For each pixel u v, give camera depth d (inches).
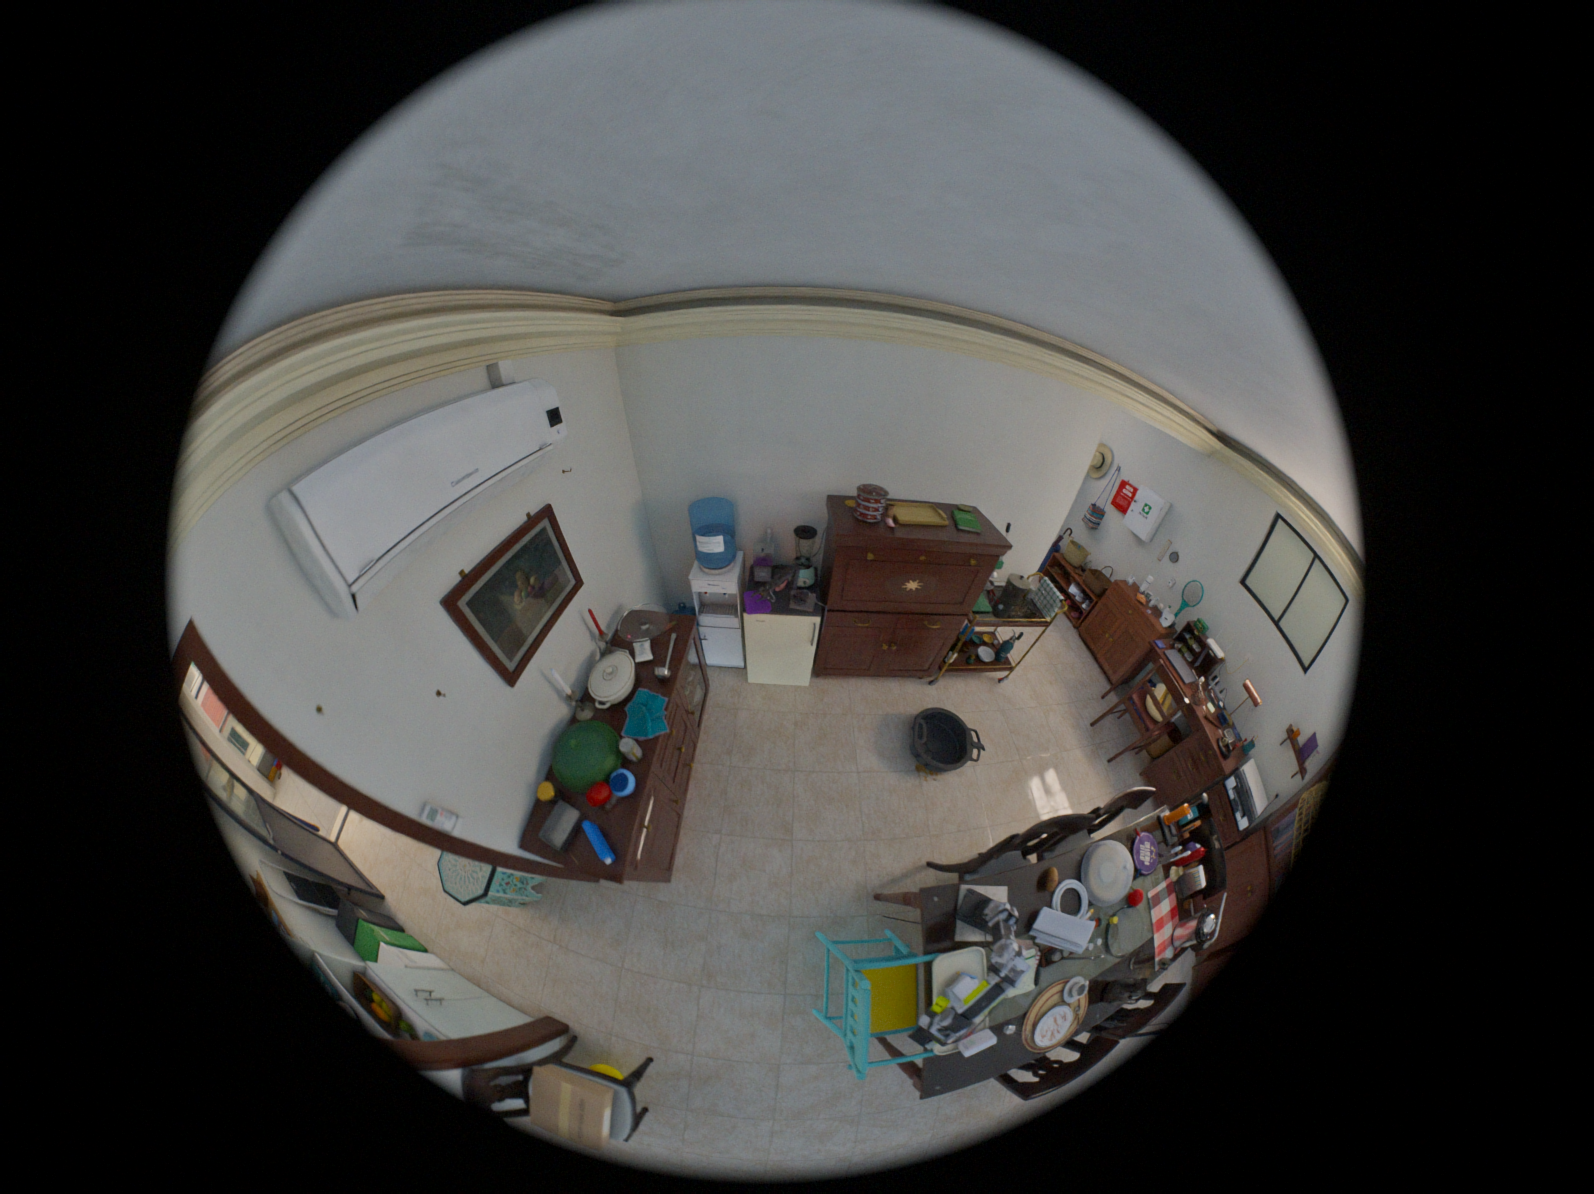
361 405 13.87
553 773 41.38
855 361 54.65
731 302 49.18
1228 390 13.43
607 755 44.80
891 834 59.97
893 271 30.28
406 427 15.59
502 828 30.31
